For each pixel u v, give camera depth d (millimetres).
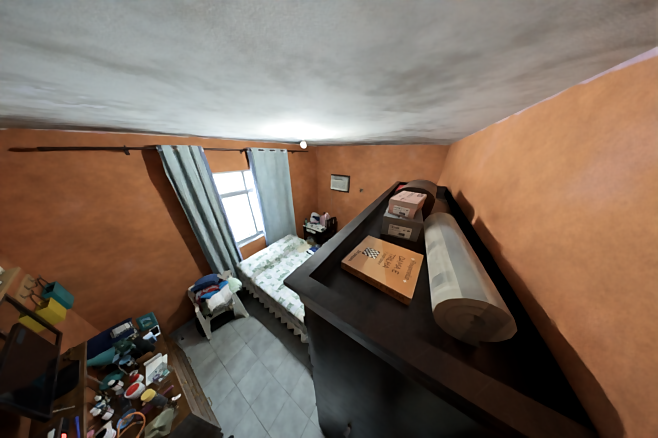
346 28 240
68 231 1248
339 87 464
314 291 392
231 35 254
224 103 616
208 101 589
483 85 419
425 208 980
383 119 878
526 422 192
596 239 256
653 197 198
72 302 1278
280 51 298
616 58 265
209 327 2082
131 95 505
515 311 371
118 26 222
